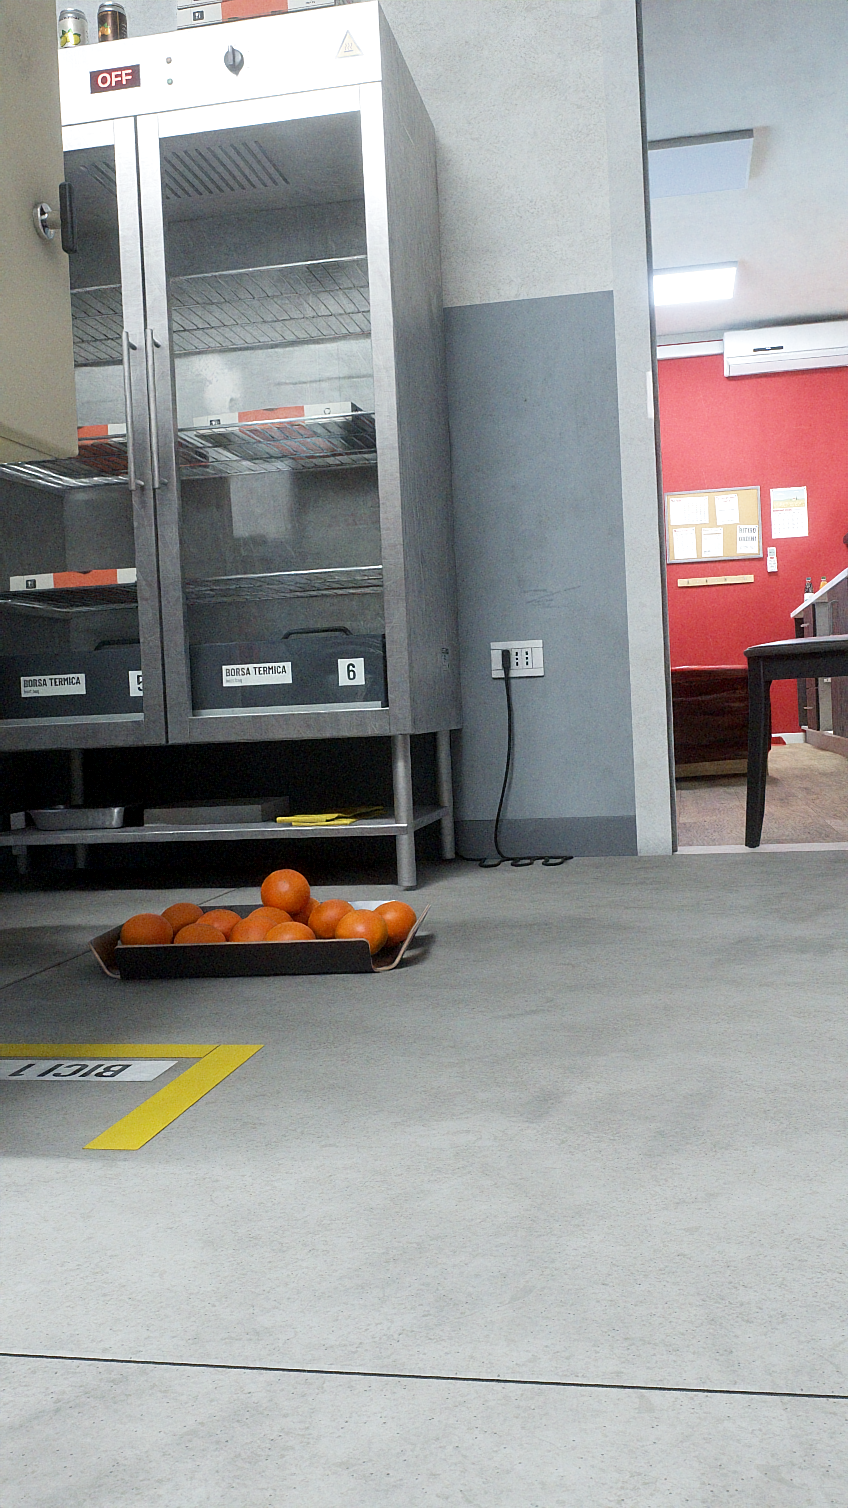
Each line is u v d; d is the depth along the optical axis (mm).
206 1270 812
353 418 2520
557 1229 850
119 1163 1018
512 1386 655
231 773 3070
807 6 4824
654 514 2854
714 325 8948
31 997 1665
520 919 2100
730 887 2343
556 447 2900
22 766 3071
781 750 7972
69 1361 702
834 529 8971
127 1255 840
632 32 2824
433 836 2977
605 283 2867
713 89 5459
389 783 3000
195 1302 767
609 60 2835
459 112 2912
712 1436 602
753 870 2556
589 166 2864
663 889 2358
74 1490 582
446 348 2938
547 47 2871
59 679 2615
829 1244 806
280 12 2557
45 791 3160
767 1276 766
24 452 1198
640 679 2873
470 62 2904
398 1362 685
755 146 6048
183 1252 841
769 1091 1125
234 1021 1482
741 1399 632
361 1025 1435
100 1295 782
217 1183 964
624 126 2834
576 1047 1301
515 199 2896
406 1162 991
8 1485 588
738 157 6069
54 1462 605
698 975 1611
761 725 2905
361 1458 597
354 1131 1071
